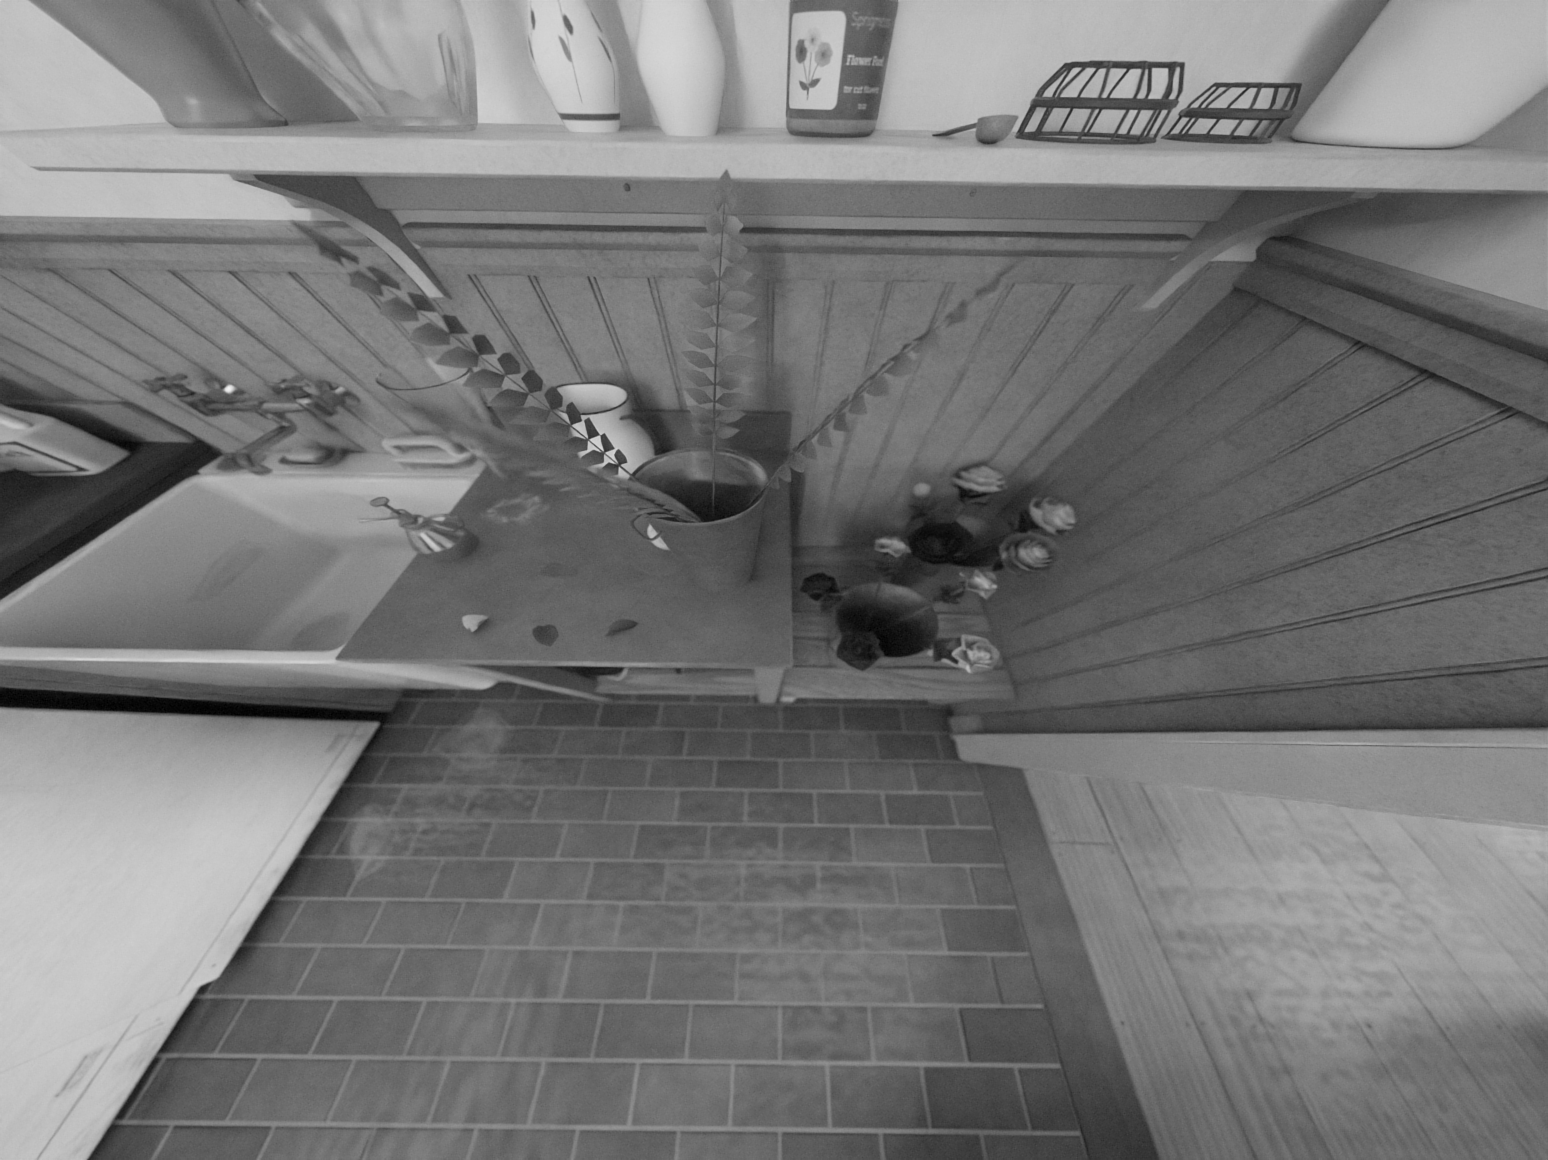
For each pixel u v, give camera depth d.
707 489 0.492
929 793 1.145
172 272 0.525
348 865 1.024
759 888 1.003
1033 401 0.708
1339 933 0.960
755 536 0.460
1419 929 0.966
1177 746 0.567
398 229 0.470
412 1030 0.848
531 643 0.528
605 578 0.599
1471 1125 0.782
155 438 0.799
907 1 0.324
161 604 0.742
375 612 0.557
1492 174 0.281
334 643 0.886
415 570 0.605
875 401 0.709
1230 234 0.434
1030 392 0.687
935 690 0.951
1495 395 0.328
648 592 0.584
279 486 0.814
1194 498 0.569
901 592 0.780
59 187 0.442
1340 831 1.094
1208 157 0.275
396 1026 0.850
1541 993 0.899
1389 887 1.017
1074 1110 0.790
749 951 0.931
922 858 1.046
